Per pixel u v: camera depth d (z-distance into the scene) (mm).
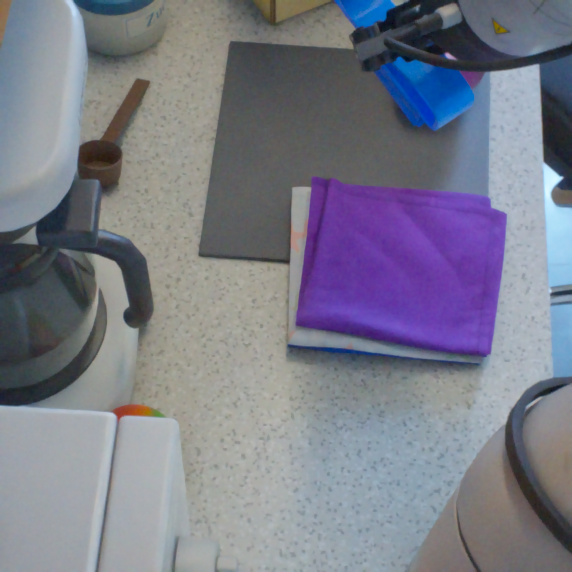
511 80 1240
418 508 1020
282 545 1004
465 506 451
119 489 742
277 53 1251
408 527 1012
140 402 1066
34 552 721
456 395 1070
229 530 1010
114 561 720
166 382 1075
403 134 1202
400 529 1011
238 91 1227
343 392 1071
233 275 1128
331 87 1230
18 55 842
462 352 1072
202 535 1008
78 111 835
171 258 1137
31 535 726
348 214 1139
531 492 423
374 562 998
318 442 1048
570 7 727
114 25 1222
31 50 844
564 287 2057
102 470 746
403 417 1060
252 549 1003
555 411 443
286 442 1048
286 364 1084
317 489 1028
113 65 1248
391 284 1108
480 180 1176
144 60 1251
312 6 1281
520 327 1103
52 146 805
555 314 2194
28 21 857
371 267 1114
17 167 797
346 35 1268
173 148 1198
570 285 2059
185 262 1135
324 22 1276
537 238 1149
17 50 844
